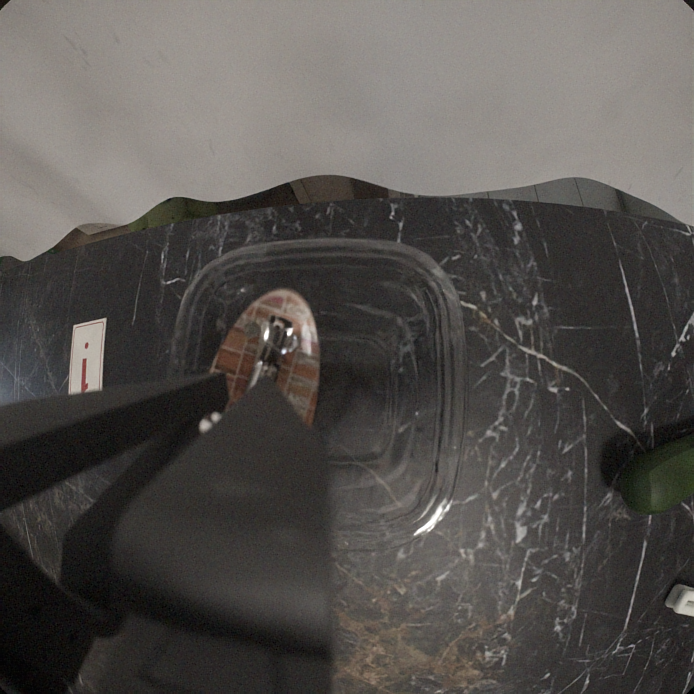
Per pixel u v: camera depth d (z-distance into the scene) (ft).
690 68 0.300
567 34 0.331
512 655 0.581
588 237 0.751
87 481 0.850
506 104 0.514
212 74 0.503
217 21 0.391
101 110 0.553
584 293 0.729
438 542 0.682
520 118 0.550
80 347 0.936
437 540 0.683
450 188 0.802
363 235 0.846
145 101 0.523
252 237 0.898
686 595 0.452
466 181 0.772
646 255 0.713
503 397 0.721
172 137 0.649
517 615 0.607
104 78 0.440
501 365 0.735
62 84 0.441
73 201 0.867
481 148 0.648
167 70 0.460
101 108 0.545
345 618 0.673
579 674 0.520
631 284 0.709
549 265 0.757
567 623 0.574
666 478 0.461
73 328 0.958
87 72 0.417
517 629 0.598
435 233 0.818
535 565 0.629
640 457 0.538
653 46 0.304
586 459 0.658
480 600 0.634
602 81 0.423
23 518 0.877
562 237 0.763
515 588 0.626
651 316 0.684
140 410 0.196
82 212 0.956
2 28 0.231
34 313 1.031
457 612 0.636
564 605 0.589
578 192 3.410
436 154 0.678
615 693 0.465
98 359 0.911
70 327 0.970
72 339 0.950
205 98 0.557
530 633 0.588
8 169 0.636
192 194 0.933
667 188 0.643
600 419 0.669
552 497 0.657
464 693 0.573
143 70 0.442
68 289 1.007
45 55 0.347
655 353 0.666
